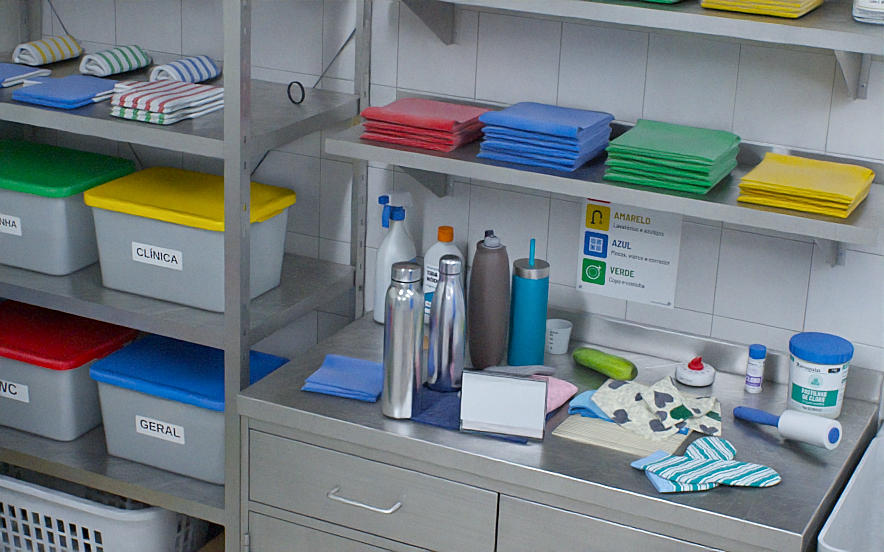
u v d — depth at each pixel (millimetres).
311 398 2928
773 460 2760
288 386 2976
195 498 3221
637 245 3168
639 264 3178
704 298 3139
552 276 3274
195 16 3487
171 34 3528
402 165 3009
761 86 2971
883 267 2963
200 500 3213
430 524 2836
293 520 2973
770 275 3065
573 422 2868
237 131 2908
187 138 2969
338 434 2853
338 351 3151
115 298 3211
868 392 3018
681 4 2770
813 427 2771
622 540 2671
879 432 2943
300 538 2977
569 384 2993
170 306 3181
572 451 2760
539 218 3251
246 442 2971
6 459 3412
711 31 2673
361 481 2878
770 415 2867
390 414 2851
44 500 3492
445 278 2905
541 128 2897
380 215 3417
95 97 3181
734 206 2740
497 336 3050
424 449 2779
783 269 3050
